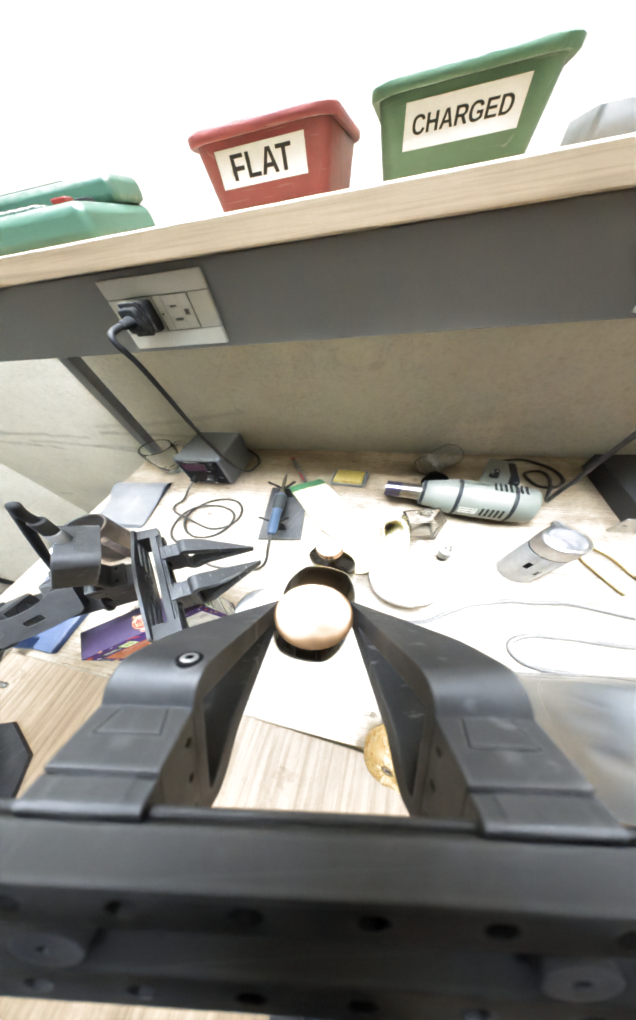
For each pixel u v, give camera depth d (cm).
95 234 25.6
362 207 17.7
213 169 20.3
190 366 56.0
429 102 16.3
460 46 23.1
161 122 29.4
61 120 30.6
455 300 22.8
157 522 57.1
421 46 23.4
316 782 39.4
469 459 59.7
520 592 38.4
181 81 27.0
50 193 27.5
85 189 26.9
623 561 38.7
